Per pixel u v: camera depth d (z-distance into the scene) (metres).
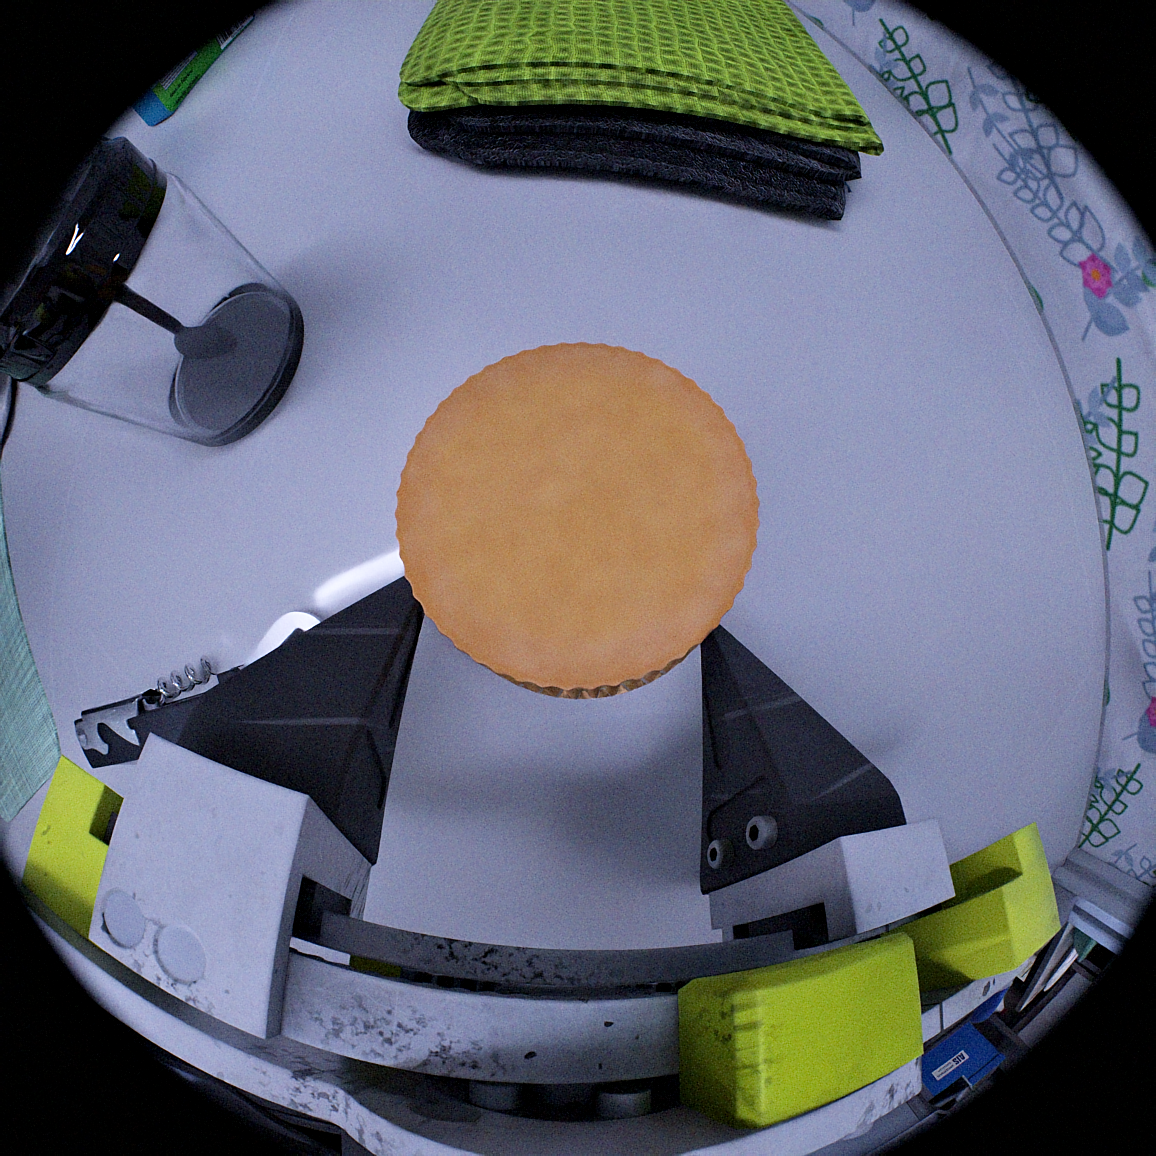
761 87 0.080
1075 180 0.064
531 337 0.117
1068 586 0.145
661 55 0.076
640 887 0.127
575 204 0.115
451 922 0.121
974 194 0.132
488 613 0.062
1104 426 0.125
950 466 0.132
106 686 0.105
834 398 0.126
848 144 0.087
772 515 0.125
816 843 0.055
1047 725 0.148
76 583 0.101
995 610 0.138
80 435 0.098
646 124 0.095
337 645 0.068
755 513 0.064
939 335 0.130
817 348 0.125
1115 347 0.098
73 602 0.101
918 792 0.137
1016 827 0.150
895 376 0.128
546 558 0.063
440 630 0.062
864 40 0.105
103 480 0.102
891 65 0.107
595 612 0.062
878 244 0.126
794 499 0.126
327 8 0.088
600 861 0.125
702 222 0.120
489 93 0.081
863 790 0.064
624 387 0.068
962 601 0.135
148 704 0.100
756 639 0.126
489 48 0.072
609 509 0.065
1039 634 0.143
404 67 0.078
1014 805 0.148
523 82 0.080
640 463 0.066
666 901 0.128
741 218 0.121
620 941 0.128
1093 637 0.151
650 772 0.125
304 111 0.100
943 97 0.098
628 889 0.127
